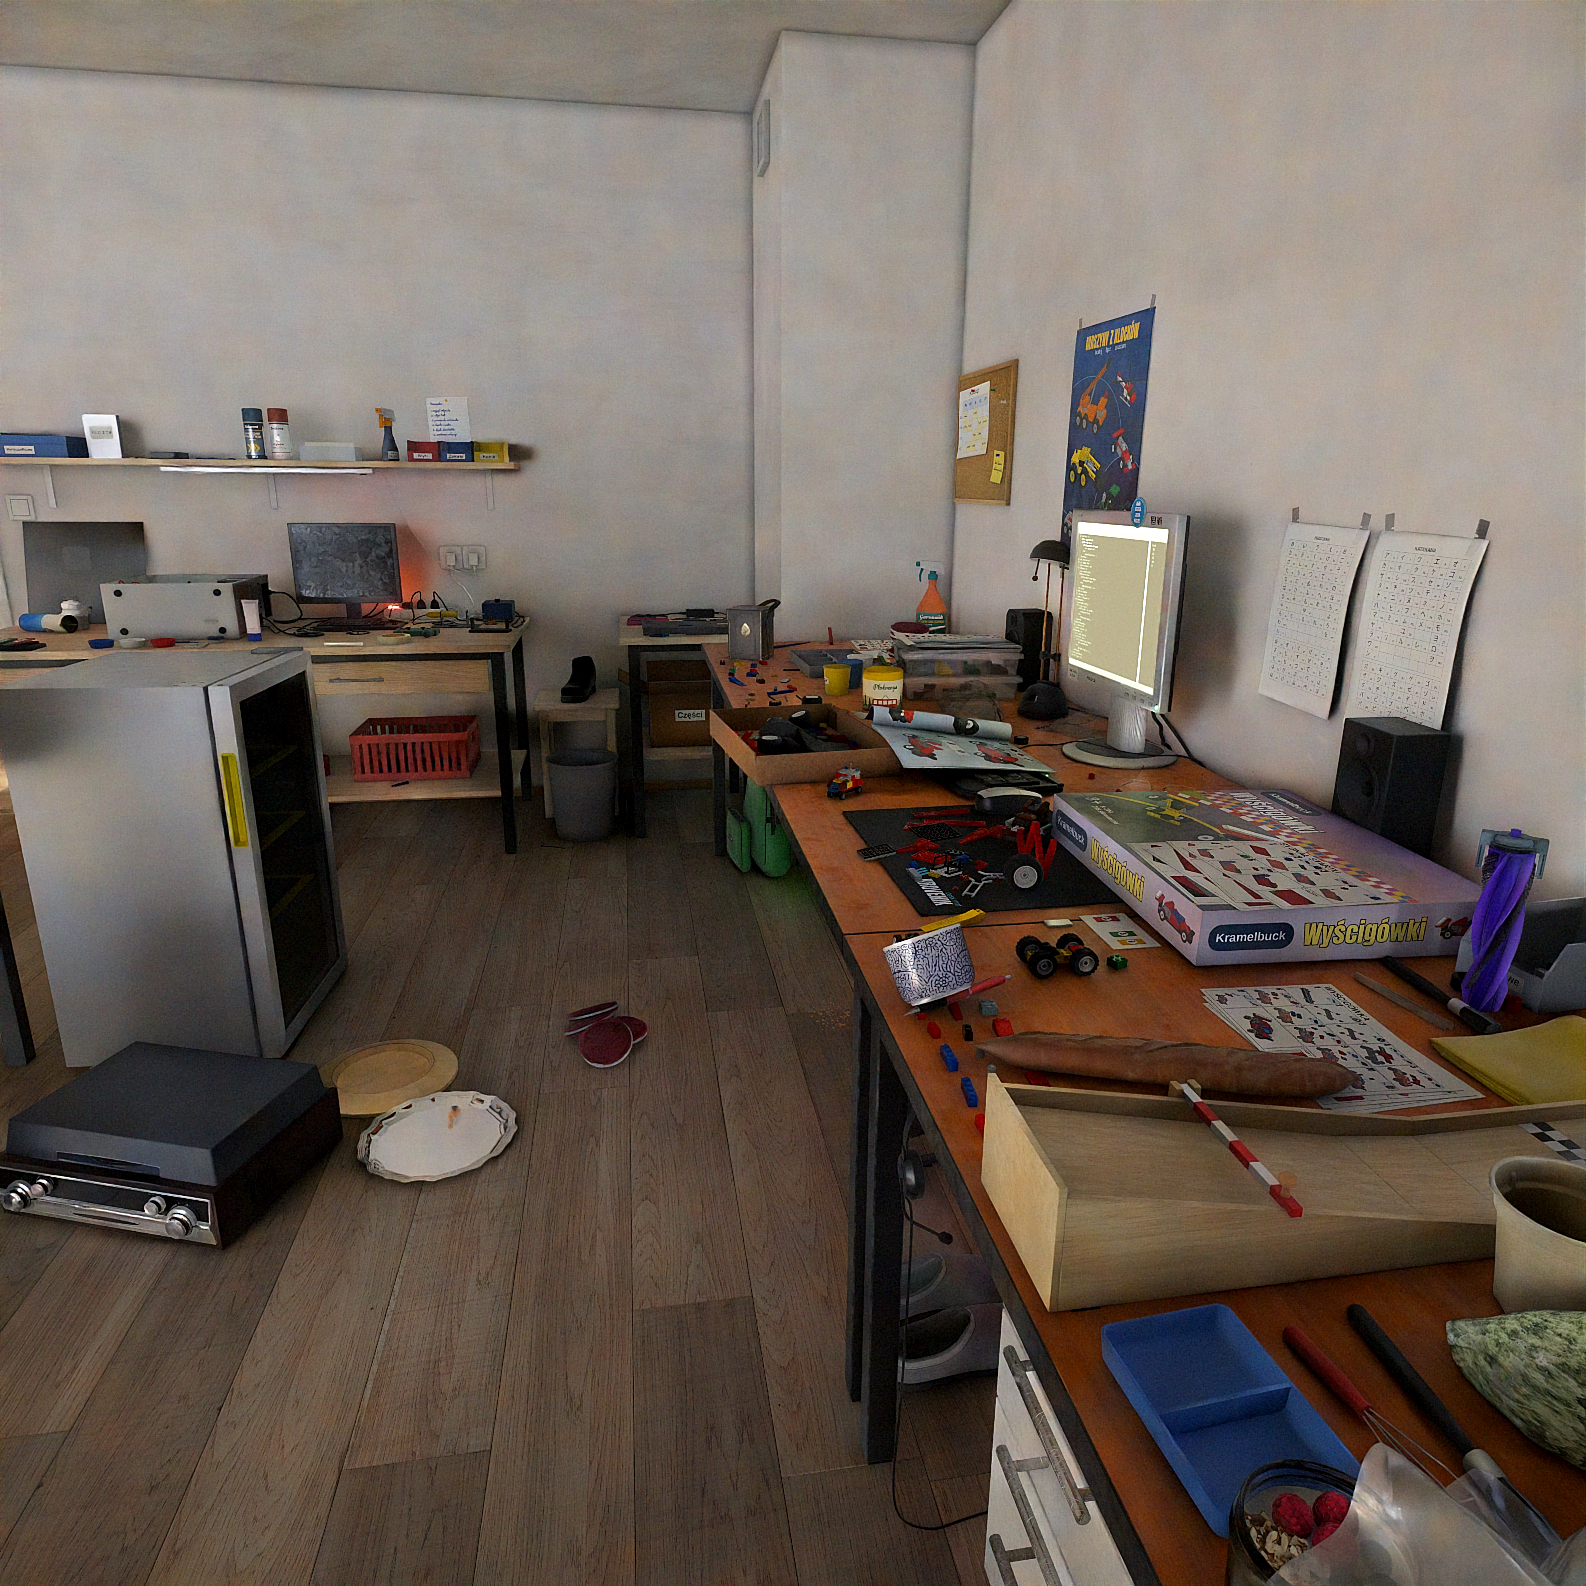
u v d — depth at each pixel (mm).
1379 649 1581
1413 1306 700
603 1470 1404
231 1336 1618
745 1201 1931
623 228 3899
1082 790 1876
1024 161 2899
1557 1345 589
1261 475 1879
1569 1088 938
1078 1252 679
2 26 3168
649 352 4028
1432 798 1432
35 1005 2624
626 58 3367
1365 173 1591
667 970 2841
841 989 2745
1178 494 2162
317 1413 1486
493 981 2770
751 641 3189
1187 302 2100
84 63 3446
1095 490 2535
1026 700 2453
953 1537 1318
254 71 3501
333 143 3677
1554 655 1298
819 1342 1616
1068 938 1194
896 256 3371
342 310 3820
